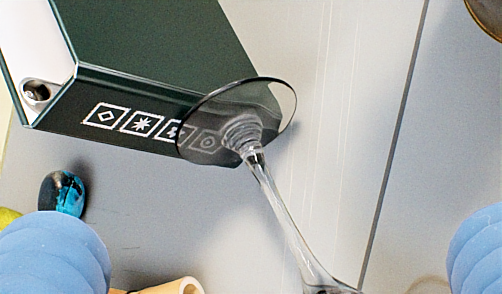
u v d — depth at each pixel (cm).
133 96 56.4
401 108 58.9
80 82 53.8
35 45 60.7
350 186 60.3
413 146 58.0
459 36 57.2
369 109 60.2
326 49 62.8
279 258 62.6
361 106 60.6
